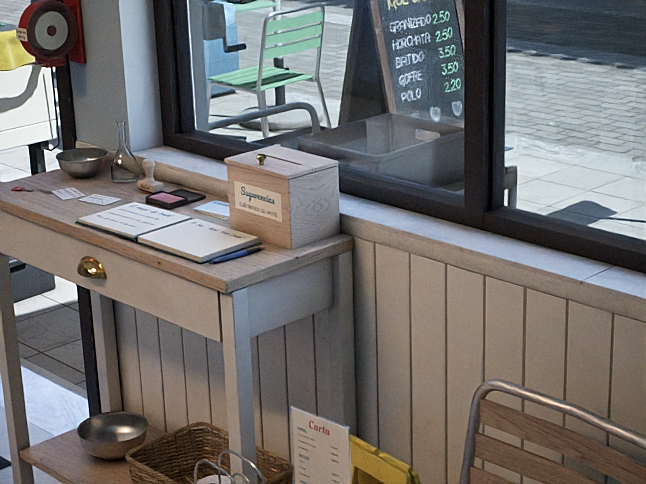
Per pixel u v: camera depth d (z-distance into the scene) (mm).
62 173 3368
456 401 2736
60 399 4269
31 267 5101
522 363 2581
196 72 3455
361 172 3002
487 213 2693
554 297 2481
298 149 3114
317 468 1951
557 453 2572
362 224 2805
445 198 2797
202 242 2782
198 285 2693
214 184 3137
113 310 3605
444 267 2667
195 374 3396
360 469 2732
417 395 2817
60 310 4997
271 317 2743
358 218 2811
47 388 4351
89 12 3343
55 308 5017
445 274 2671
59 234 3035
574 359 2482
